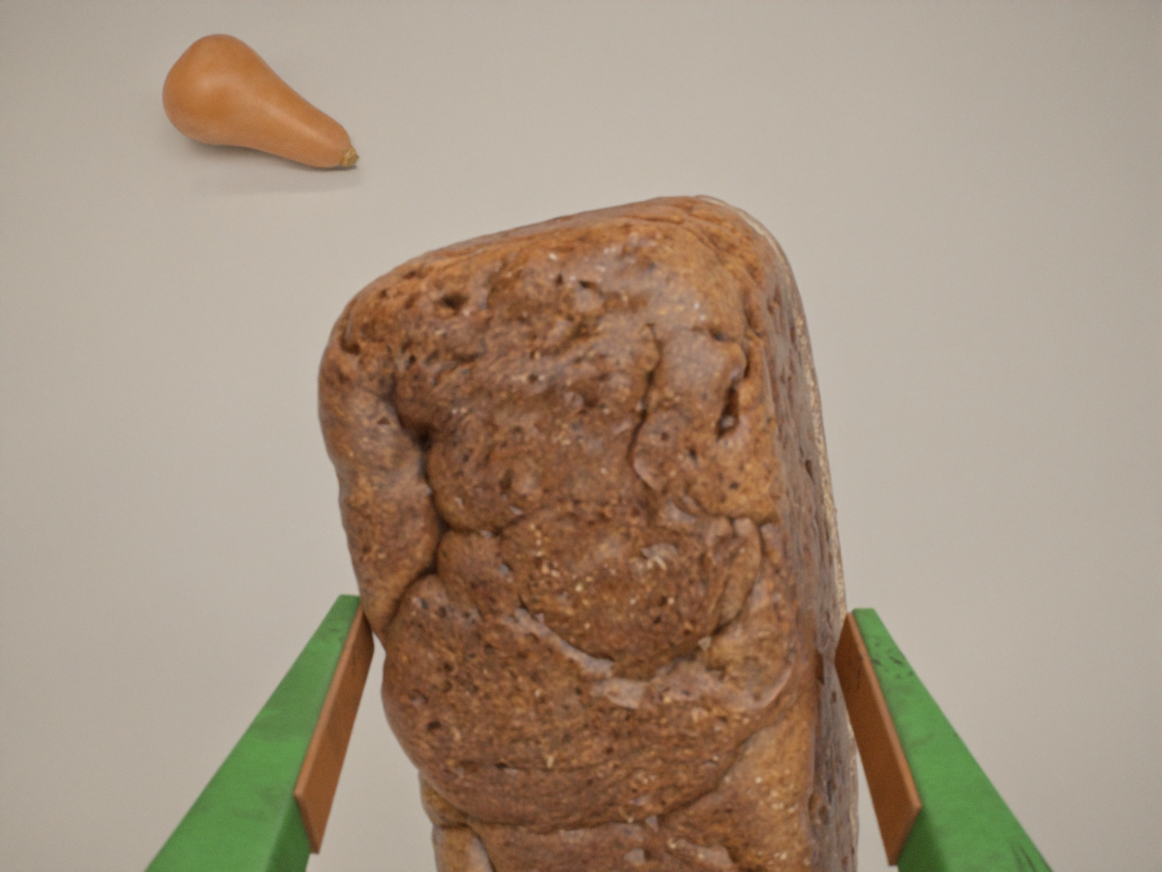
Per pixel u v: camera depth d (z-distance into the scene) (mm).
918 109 596
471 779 126
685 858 121
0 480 462
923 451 538
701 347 111
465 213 533
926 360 552
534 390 114
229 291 503
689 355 111
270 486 483
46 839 424
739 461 112
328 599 474
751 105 577
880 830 113
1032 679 516
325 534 481
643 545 115
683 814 120
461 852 134
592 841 123
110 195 506
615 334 112
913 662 509
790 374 139
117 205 506
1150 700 524
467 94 551
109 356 486
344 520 125
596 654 120
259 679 460
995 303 569
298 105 493
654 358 112
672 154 560
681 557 114
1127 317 584
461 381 116
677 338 112
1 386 473
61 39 525
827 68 593
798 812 120
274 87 485
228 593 467
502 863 129
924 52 609
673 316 111
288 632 467
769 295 128
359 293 124
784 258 152
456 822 136
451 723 125
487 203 536
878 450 535
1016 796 499
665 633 116
